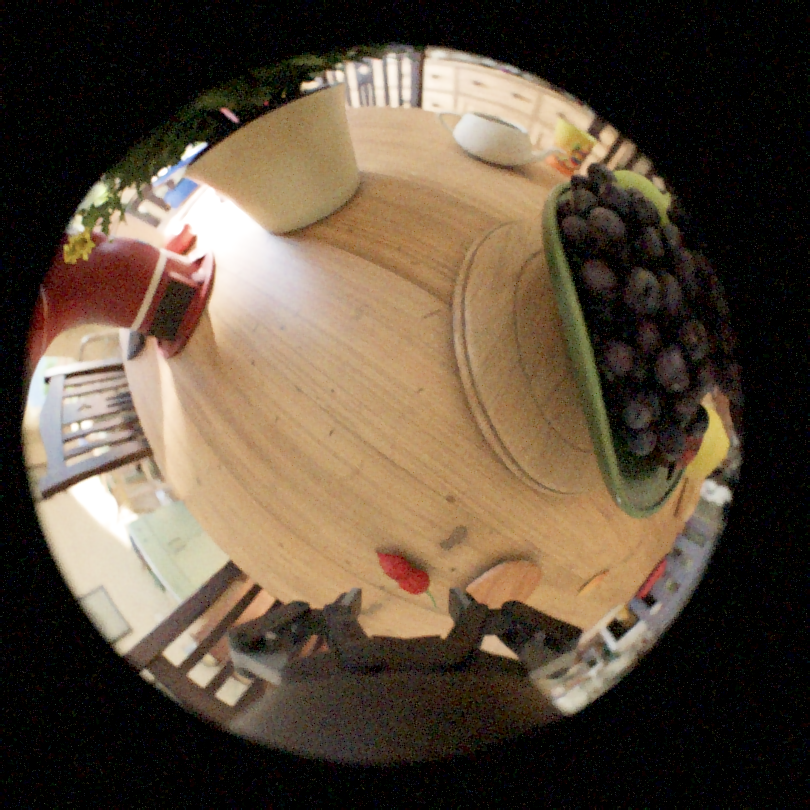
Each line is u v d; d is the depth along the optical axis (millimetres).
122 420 233
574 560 154
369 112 149
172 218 252
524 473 148
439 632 186
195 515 237
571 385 131
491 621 58
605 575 133
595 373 54
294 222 167
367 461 185
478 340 142
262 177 87
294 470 197
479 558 174
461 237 161
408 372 177
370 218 173
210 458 217
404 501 183
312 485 195
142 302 123
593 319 67
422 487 180
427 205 163
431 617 186
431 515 180
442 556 180
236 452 208
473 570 176
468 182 151
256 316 196
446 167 152
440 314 170
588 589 139
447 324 170
